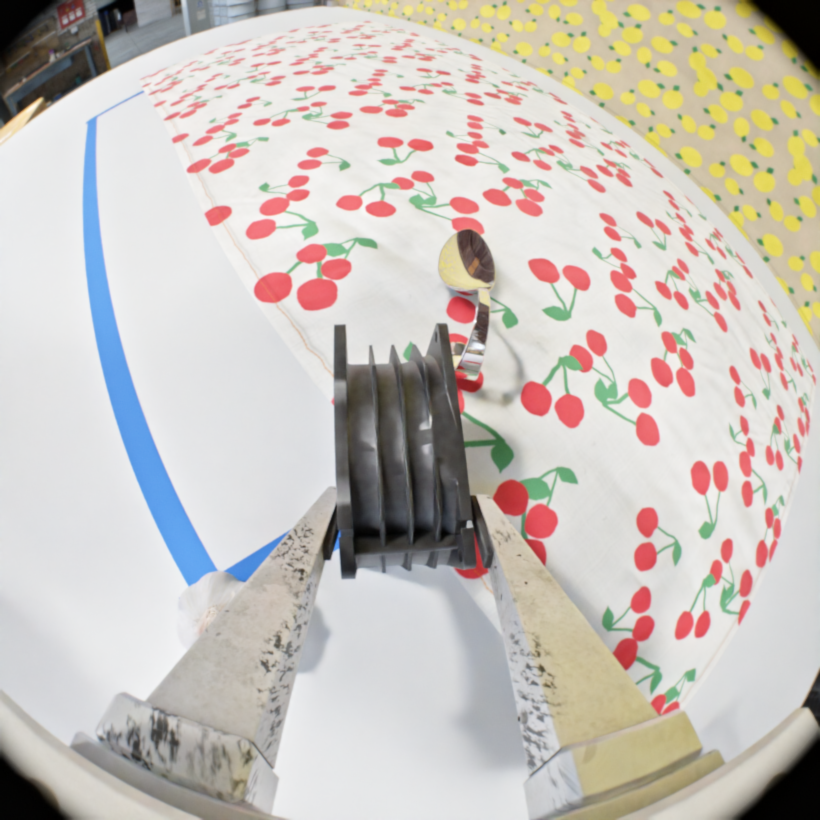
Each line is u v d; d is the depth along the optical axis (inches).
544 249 10.16
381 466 4.18
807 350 11.87
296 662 2.42
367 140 11.49
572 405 8.33
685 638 6.36
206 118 11.96
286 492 7.01
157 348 7.76
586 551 7.11
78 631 5.02
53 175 10.55
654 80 12.75
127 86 15.18
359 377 4.87
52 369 7.17
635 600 6.74
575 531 7.26
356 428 4.33
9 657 3.88
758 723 4.76
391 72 14.93
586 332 9.17
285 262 8.94
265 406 7.58
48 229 9.04
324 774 4.79
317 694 5.58
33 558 5.35
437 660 6.10
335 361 4.57
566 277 9.85
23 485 5.93
